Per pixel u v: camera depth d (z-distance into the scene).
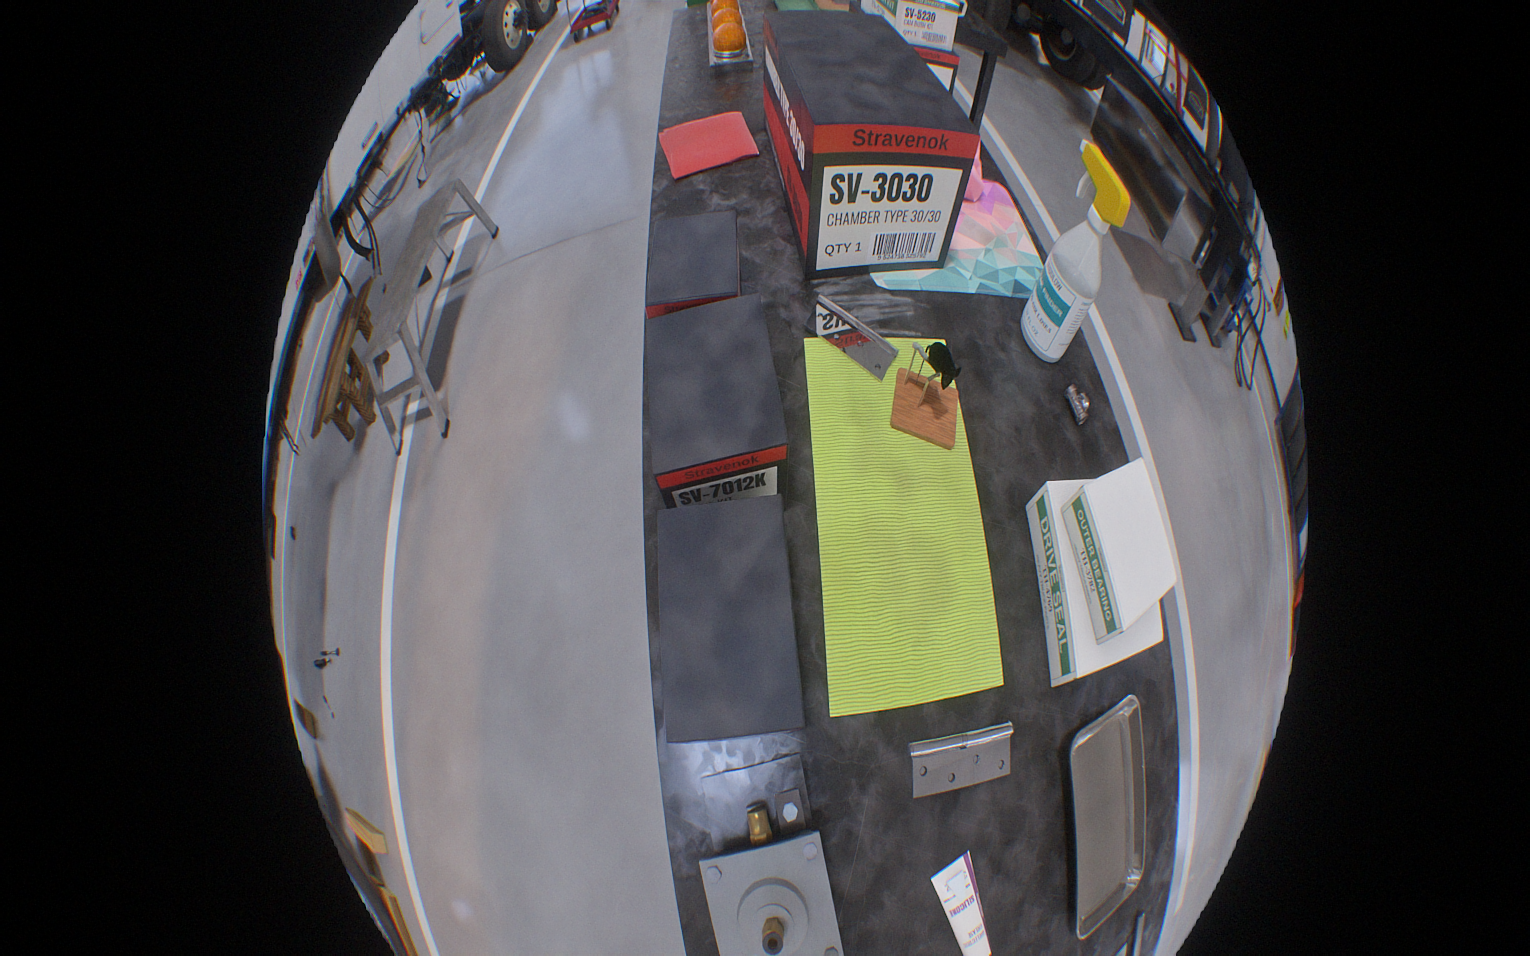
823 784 0.429
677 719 0.350
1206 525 1.600
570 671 1.366
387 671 1.267
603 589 1.466
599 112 2.540
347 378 1.363
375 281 2.129
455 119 3.003
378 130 1.009
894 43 0.570
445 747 1.213
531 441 1.646
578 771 1.257
